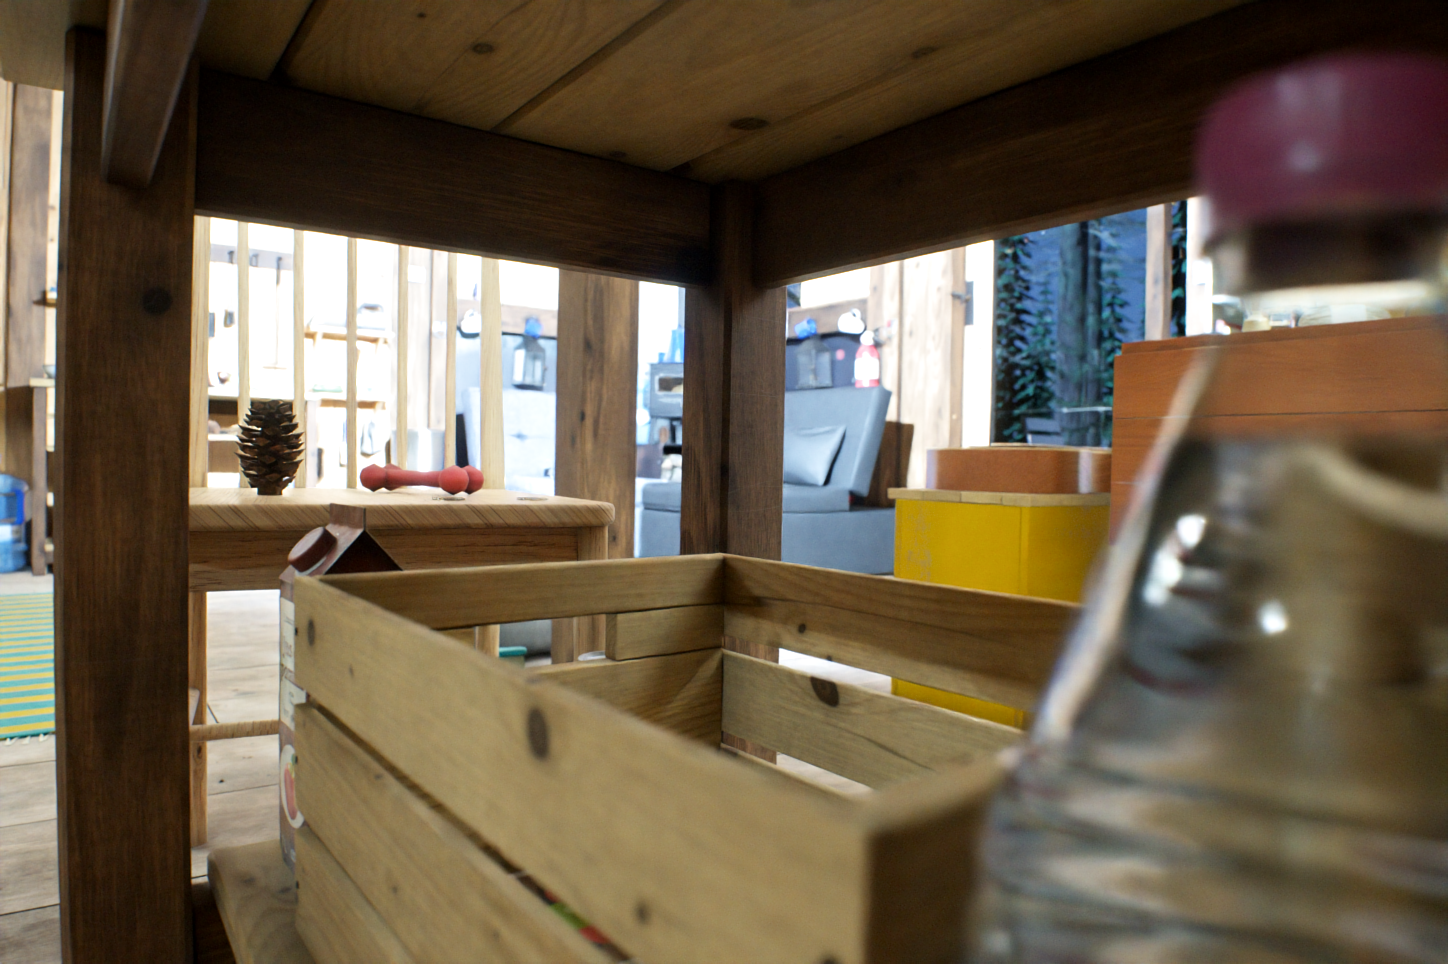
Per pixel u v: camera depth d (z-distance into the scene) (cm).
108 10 48.2
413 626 35.5
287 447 91.3
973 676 49.2
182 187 53.0
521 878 48.7
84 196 50.1
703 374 79.8
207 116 55.8
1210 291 294.1
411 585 52.0
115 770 51.8
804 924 17.6
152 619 52.8
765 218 76.9
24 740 150.1
